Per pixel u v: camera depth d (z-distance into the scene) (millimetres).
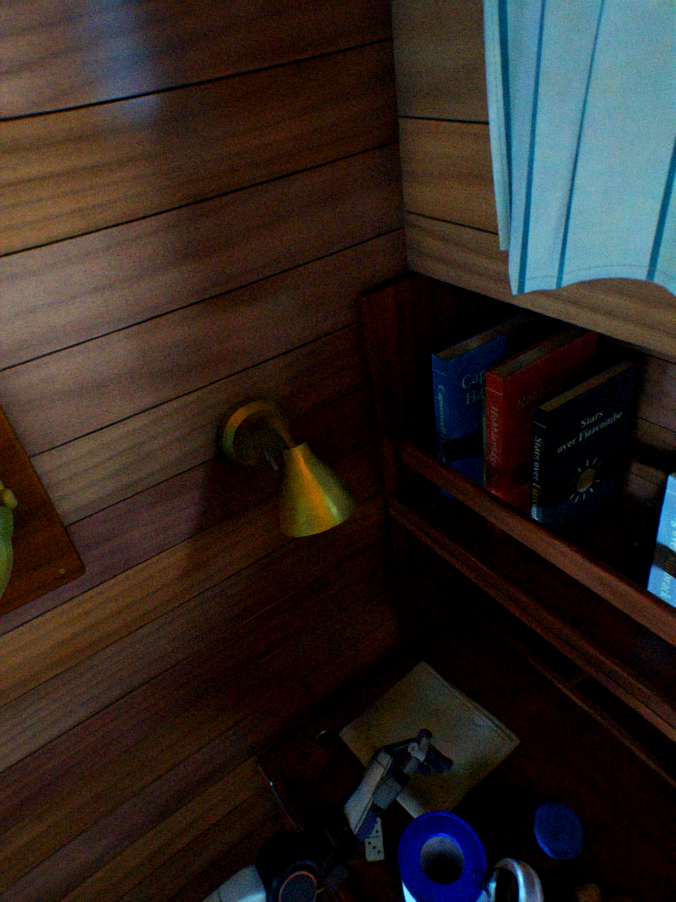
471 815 918
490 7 434
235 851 1096
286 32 599
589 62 387
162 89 561
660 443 797
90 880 923
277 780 961
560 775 946
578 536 833
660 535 653
